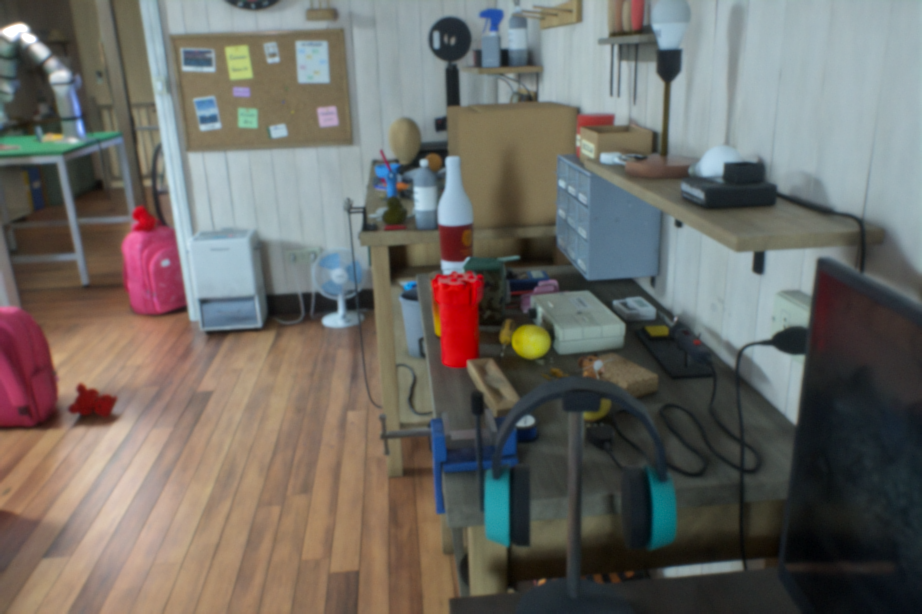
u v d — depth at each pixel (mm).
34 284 4704
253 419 2815
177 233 3780
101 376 3258
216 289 3627
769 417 1054
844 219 861
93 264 5133
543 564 939
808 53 945
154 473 2465
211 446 2626
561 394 667
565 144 2124
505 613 787
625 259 1521
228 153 3691
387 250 2155
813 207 911
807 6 940
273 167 3734
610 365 1176
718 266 1256
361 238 2132
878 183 824
